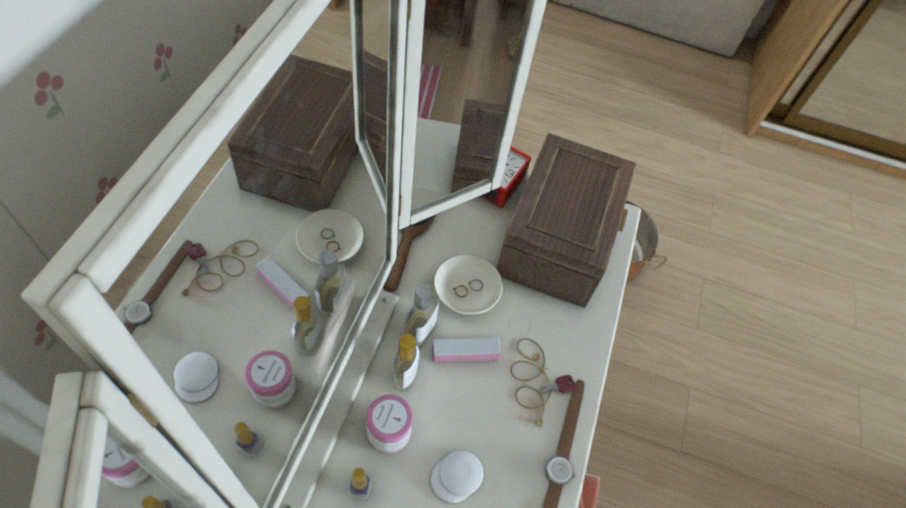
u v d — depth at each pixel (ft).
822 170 7.415
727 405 5.645
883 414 5.744
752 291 6.358
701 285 6.339
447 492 2.628
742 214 6.914
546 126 7.370
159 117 1.480
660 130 7.521
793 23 7.229
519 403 2.882
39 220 1.223
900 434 5.652
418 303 2.748
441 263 3.264
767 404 5.687
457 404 2.856
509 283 3.236
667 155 7.302
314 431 2.675
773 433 5.539
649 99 7.809
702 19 8.125
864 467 5.449
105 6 1.207
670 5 8.137
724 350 5.952
